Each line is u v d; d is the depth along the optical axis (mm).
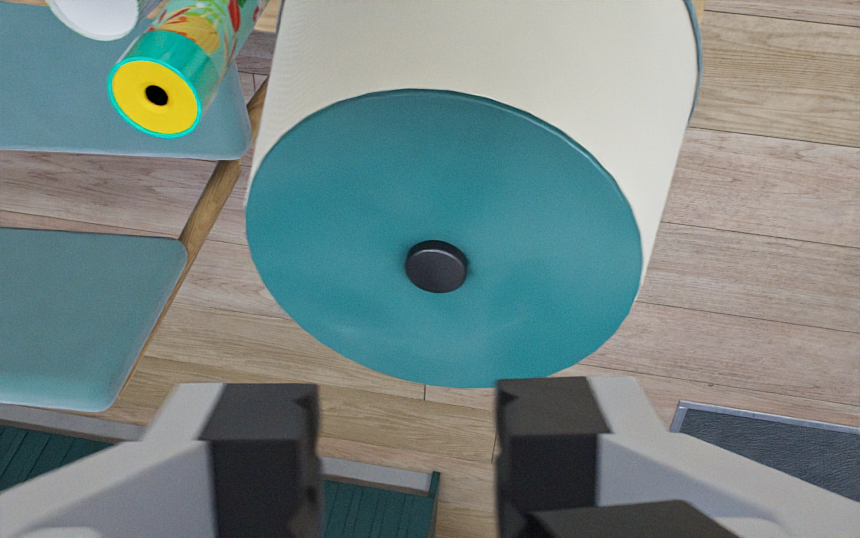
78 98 1048
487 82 233
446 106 232
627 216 245
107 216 1855
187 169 1731
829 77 1380
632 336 1825
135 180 1774
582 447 85
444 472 2260
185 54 349
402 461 2259
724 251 1640
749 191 1544
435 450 2204
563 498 86
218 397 94
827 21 1322
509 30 245
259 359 2084
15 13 984
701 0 550
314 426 97
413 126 238
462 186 248
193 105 353
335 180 254
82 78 1027
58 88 1043
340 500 2176
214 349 2088
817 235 1580
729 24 1350
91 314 894
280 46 297
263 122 276
